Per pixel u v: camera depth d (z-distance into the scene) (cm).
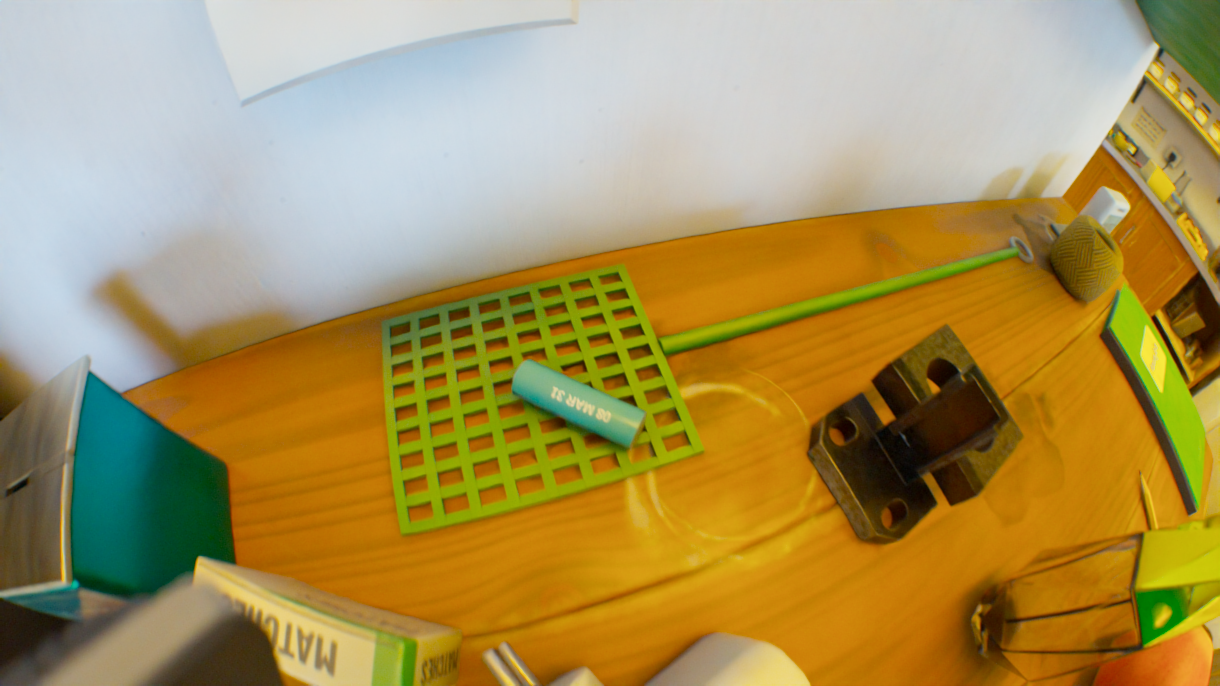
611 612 12.9
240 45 5.1
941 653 12.0
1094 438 17.9
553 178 16.6
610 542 14.2
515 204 17.0
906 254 23.9
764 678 7.8
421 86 11.4
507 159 15.1
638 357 18.3
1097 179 110.4
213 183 10.0
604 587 13.4
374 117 11.5
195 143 8.5
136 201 8.3
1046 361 20.8
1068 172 31.7
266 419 14.8
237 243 12.4
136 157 7.2
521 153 15.1
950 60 16.1
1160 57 69.5
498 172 15.4
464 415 15.8
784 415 17.4
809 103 17.1
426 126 12.7
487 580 13.1
